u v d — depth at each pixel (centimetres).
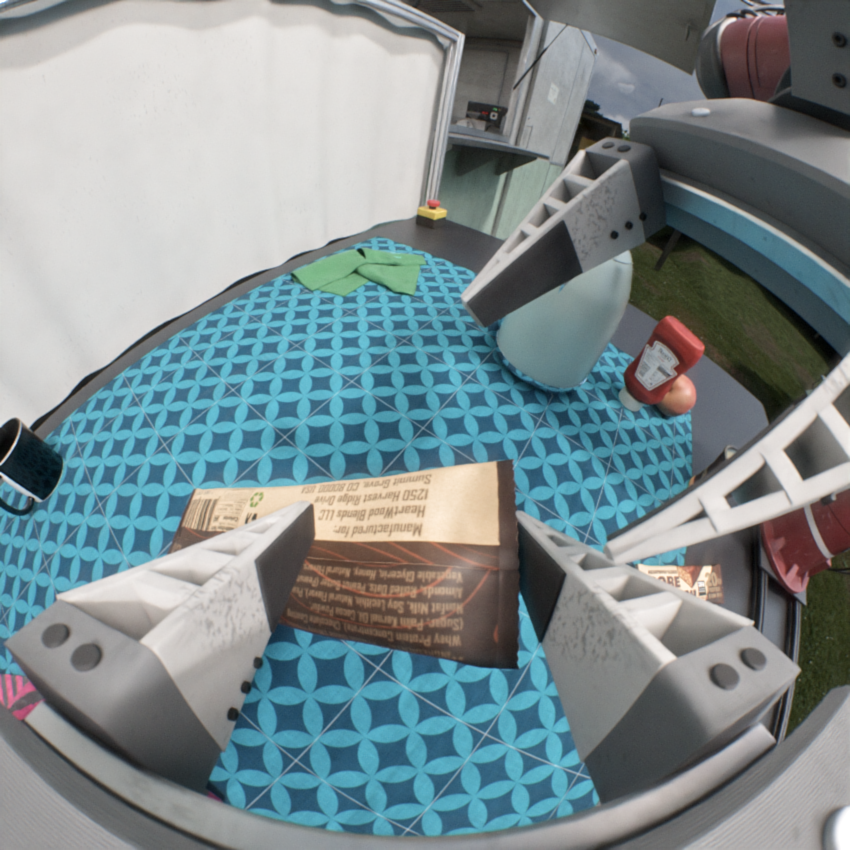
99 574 21.4
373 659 22.8
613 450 39.9
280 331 46.8
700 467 40.2
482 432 39.1
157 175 28.7
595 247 7.8
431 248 73.1
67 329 29.9
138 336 43.1
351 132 51.5
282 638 22.7
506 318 43.3
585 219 7.0
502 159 150.4
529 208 231.7
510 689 21.7
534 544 6.9
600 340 35.6
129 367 39.1
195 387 38.2
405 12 30.1
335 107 44.5
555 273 8.2
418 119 61.4
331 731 18.2
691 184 5.1
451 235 81.5
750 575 28.3
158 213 33.0
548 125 160.3
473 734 19.0
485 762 17.2
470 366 46.4
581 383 43.9
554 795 14.5
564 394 45.4
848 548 15.4
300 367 42.4
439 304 56.0
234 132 34.1
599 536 31.9
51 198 17.3
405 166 72.0
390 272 61.1
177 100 22.6
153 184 29.2
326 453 34.8
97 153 19.1
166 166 29.0
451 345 48.9
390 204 79.7
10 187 10.8
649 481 37.3
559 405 43.8
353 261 59.2
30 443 21.0
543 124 154.4
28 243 17.6
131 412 34.2
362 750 17.4
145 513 26.8
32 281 21.1
